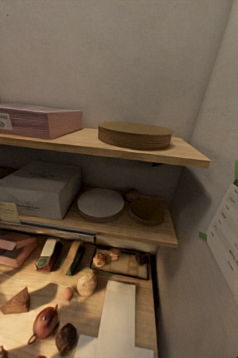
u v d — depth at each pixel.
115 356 0.561
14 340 0.586
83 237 0.529
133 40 0.512
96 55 0.543
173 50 0.511
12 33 0.548
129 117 0.625
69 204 0.636
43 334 0.567
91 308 0.691
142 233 0.542
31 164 0.709
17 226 0.547
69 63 0.565
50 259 0.805
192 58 0.514
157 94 0.574
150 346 0.601
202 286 0.416
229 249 0.327
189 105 0.577
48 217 0.569
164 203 0.725
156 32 0.496
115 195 0.684
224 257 0.340
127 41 0.515
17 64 0.590
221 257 0.349
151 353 0.575
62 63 0.568
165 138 0.420
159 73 0.544
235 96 0.378
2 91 0.643
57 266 0.849
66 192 0.587
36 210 0.558
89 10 0.494
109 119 0.639
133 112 0.614
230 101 0.395
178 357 0.507
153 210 0.626
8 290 0.732
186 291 0.504
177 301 0.565
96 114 0.636
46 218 0.570
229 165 0.365
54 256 0.848
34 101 0.644
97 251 0.950
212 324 0.359
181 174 0.695
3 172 0.618
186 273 0.518
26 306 0.641
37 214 0.567
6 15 0.527
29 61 0.580
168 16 0.477
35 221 0.552
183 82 0.547
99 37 0.520
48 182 0.571
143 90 0.574
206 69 0.522
